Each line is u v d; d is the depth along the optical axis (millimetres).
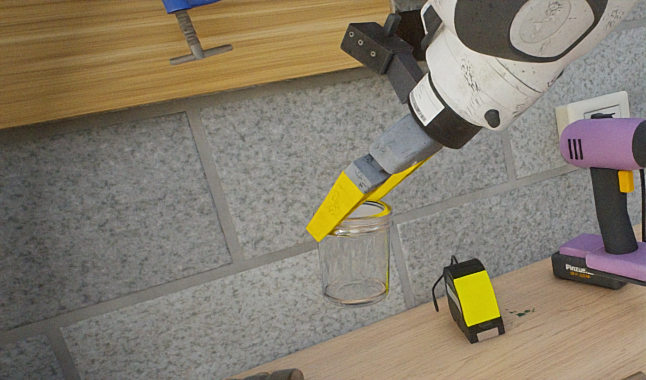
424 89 438
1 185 581
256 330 724
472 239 850
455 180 822
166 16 598
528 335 677
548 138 885
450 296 736
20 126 581
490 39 316
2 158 578
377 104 750
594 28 382
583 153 647
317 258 746
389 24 455
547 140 885
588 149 638
